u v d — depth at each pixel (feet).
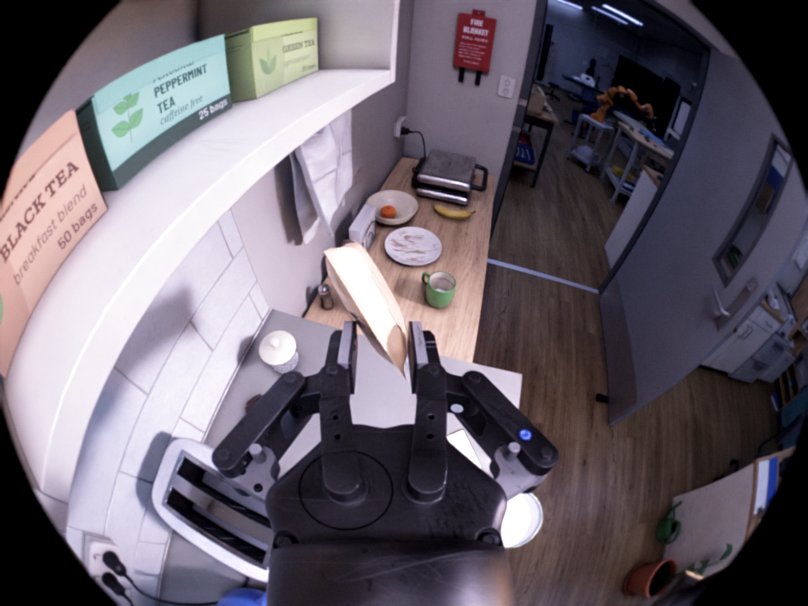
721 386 5.028
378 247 3.613
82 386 0.183
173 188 0.359
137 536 0.847
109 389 0.878
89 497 0.583
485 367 2.169
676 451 4.170
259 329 2.230
